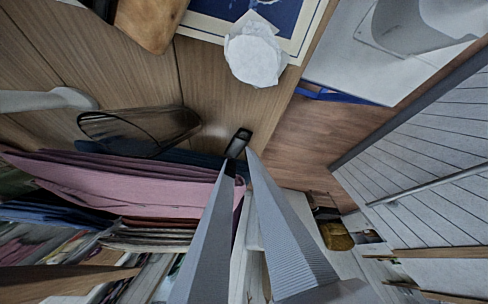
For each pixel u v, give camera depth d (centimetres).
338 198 196.5
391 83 23.5
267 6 9.8
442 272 47.8
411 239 59.2
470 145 52.3
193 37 11.4
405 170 70.1
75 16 10.7
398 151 76.5
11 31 11.7
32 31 11.6
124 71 13.8
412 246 58.1
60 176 14.1
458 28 13.6
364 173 92.6
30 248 125.7
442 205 53.9
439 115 64.7
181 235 29.8
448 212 51.9
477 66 57.7
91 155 15.9
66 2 10.1
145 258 135.4
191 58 12.7
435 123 64.9
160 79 14.3
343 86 24.2
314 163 130.5
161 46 9.6
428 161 62.6
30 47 12.5
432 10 12.8
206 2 9.8
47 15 10.8
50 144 24.1
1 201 24.9
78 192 16.8
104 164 15.0
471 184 49.0
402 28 15.1
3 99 11.1
